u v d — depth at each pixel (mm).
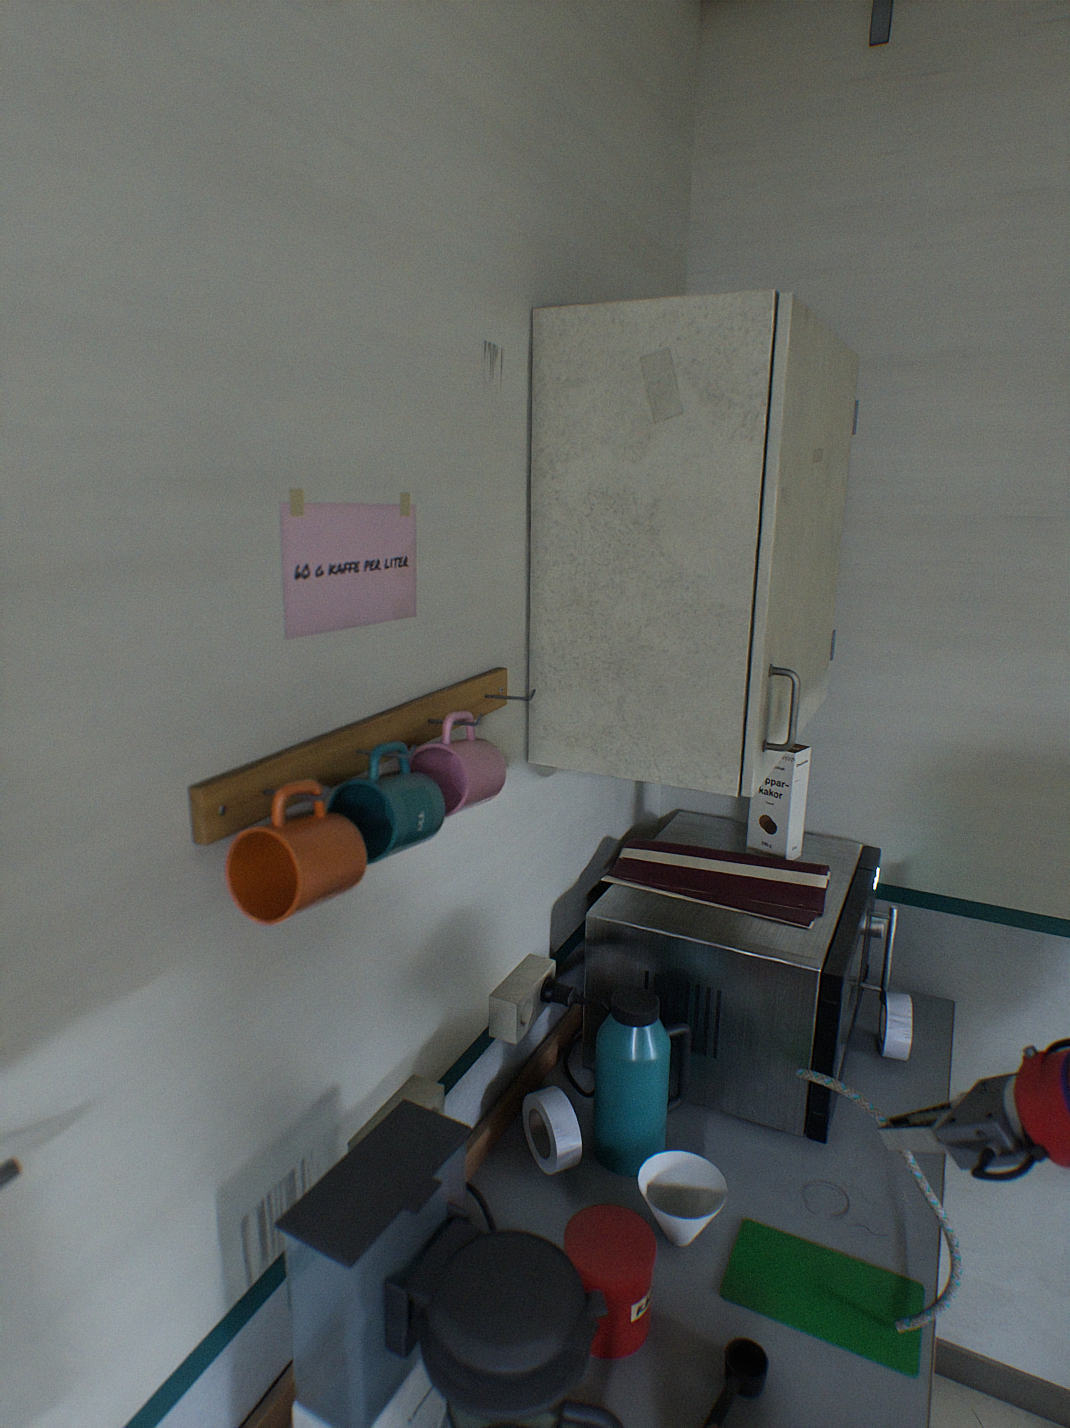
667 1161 1178
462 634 1071
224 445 703
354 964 952
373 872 963
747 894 1435
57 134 553
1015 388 1453
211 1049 773
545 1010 1459
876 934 1604
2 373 540
